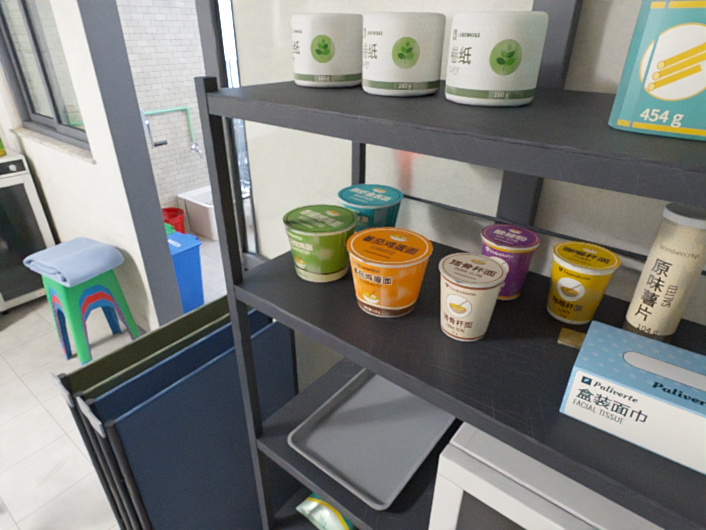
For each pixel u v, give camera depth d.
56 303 2.277
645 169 0.342
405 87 0.606
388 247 0.700
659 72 0.390
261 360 1.325
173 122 3.772
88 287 2.216
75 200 2.534
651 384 0.483
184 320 1.358
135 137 2.026
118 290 2.341
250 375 0.917
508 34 0.503
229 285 0.810
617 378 0.491
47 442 2.011
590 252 0.690
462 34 0.529
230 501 1.418
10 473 1.872
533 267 0.942
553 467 0.504
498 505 0.624
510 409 0.546
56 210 2.819
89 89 1.913
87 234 2.622
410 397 1.108
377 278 0.670
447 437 1.006
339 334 0.676
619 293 0.851
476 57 0.525
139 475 1.090
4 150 2.763
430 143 0.449
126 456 1.040
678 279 0.594
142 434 1.059
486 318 0.646
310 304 0.748
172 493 1.200
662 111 0.399
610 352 0.530
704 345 0.659
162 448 1.122
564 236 0.778
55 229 2.985
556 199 0.860
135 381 1.116
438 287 0.800
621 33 0.702
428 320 0.710
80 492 1.798
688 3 0.362
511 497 0.604
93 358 2.517
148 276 2.294
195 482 1.259
